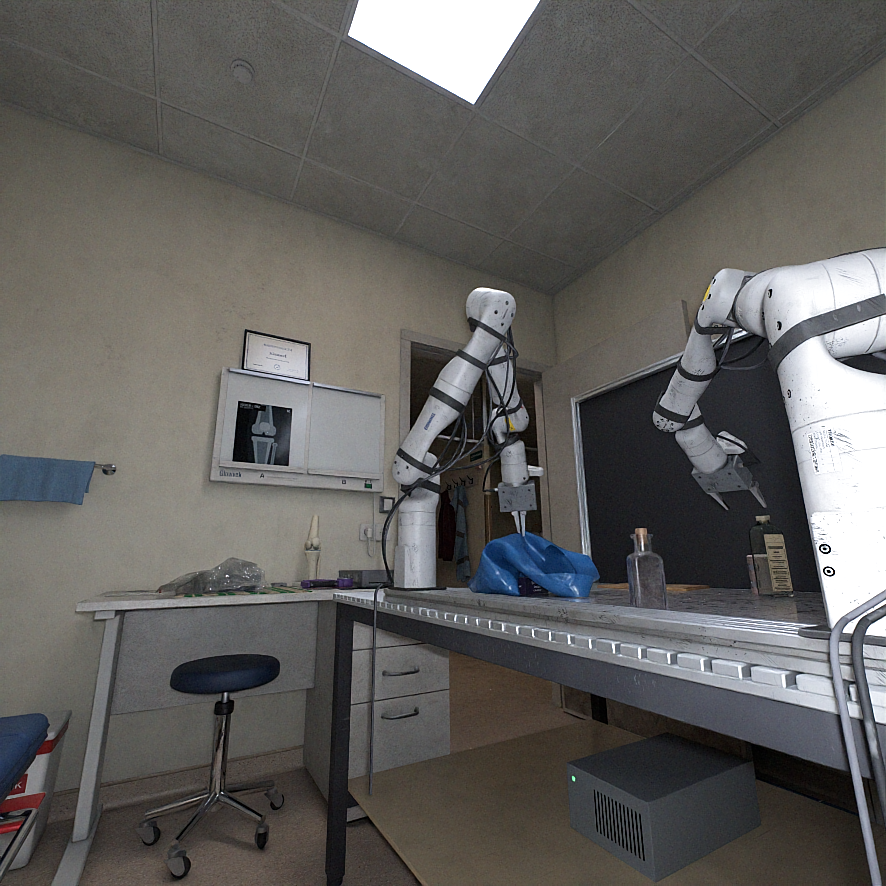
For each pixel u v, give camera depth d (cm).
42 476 169.5
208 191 229.6
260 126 205.7
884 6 162.9
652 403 182.1
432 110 199.1
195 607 176.8
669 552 169.0
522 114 201.2
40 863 134.7
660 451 176.7
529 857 98.3
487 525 450.7
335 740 131.2
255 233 237.1
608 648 53.7
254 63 179.7
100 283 198.2
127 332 199.3
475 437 724.9
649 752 117.8
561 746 157.0
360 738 156.5
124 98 192.8
